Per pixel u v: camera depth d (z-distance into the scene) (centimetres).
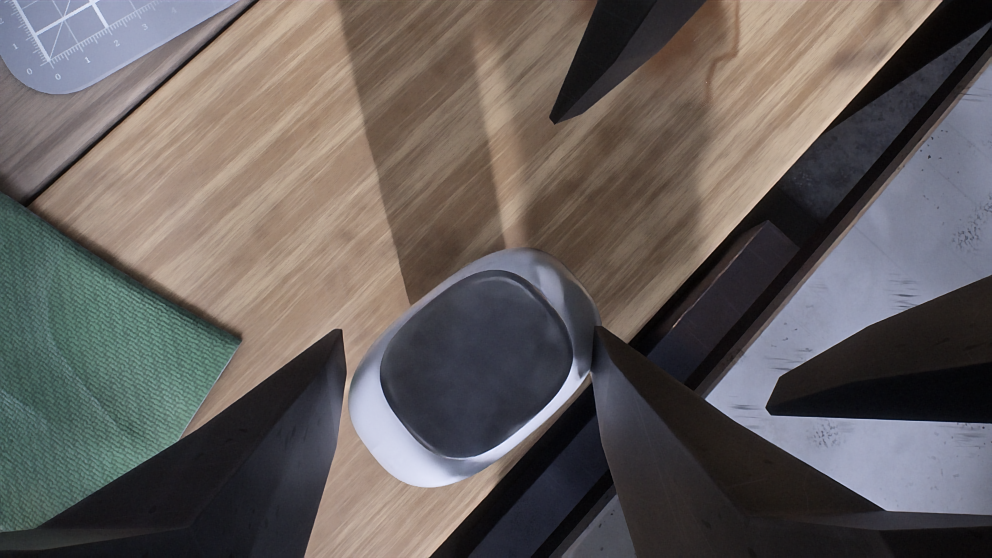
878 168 31.0
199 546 7.1
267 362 23.8
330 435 11.3
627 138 25.5
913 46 54.2
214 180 24.8
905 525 5.5
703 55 26.2
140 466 8.0
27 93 25.0
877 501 25.7
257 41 25.7
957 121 28.3
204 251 24.3
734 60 26.2
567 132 25.5
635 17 8.7
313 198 24.8
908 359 8.7
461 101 25.5
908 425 26.2
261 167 24.9
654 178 25.3
